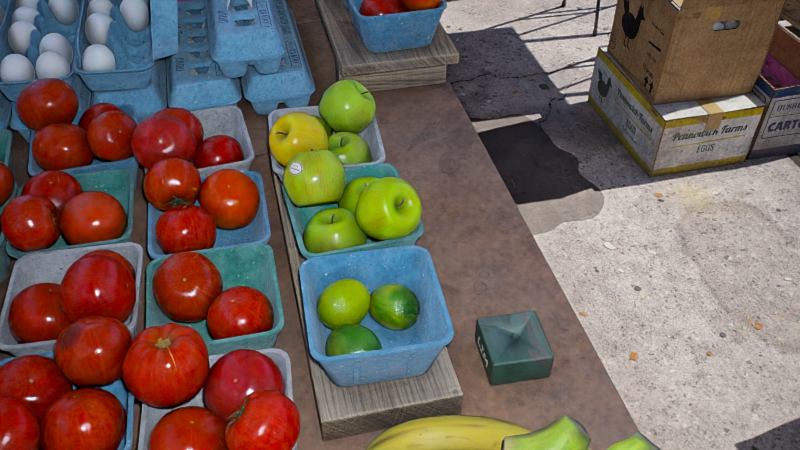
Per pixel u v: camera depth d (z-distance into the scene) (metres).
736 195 2.276
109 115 1.016
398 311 0.833
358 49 1.243
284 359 0.791
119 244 0.913
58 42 1.152
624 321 1.907
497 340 0.858
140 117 1.190
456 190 1.113
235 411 0.705
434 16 1.200
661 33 2.153
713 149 2.325
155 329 0.742
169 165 0.941
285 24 1.328
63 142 1.010
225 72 1.183
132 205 0.966
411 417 0.811
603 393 0.852
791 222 2.189
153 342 0.730
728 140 2.316
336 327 0.825
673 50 2.140
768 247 2.111
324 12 1.338
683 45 2.136
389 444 0.703
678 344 1.854
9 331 0.829
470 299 0.955
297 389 0.852
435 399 0.801
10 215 0.878
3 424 0.669
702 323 1.904
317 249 0.880
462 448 0.694
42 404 0.734
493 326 0.873
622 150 2.437
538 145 2.450
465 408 0.836
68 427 0.692
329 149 0.990
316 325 0.812
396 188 0.855
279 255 1.009
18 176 1.127
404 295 0.840
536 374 0.857
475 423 0.706
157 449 0.689
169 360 0.709
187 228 0.902
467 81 2.735
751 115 2.271
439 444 0.693
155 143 0.980
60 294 0.790
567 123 2.546
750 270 2.044
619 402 0.843
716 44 2.158
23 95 1.046
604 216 2.200
